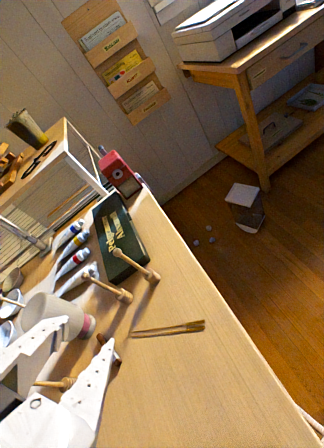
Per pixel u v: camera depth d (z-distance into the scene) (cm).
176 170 147.5
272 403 19.4
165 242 39.6
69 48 87.1
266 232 107.1
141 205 49.5
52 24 80.0
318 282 82.3
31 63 84.8
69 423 7.4
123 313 34.7
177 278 33.9
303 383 66.3
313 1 69.7
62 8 78.2
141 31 93.6
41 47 83.0
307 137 109.4
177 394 24.0
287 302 84.0
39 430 7.0
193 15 90.1
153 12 90.7
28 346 11.5
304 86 136.1
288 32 69.2
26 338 12.1
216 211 131.3
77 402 8.9
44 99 94.5
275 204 113.7
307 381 66.1
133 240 40.6
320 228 94.2
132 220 47.9
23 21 75.9
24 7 73.6
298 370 69.1
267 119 129.9
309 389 64.6
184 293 31.8
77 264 46.9
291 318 79.8
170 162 142.1
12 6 72.1
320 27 73.8
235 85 78.6
